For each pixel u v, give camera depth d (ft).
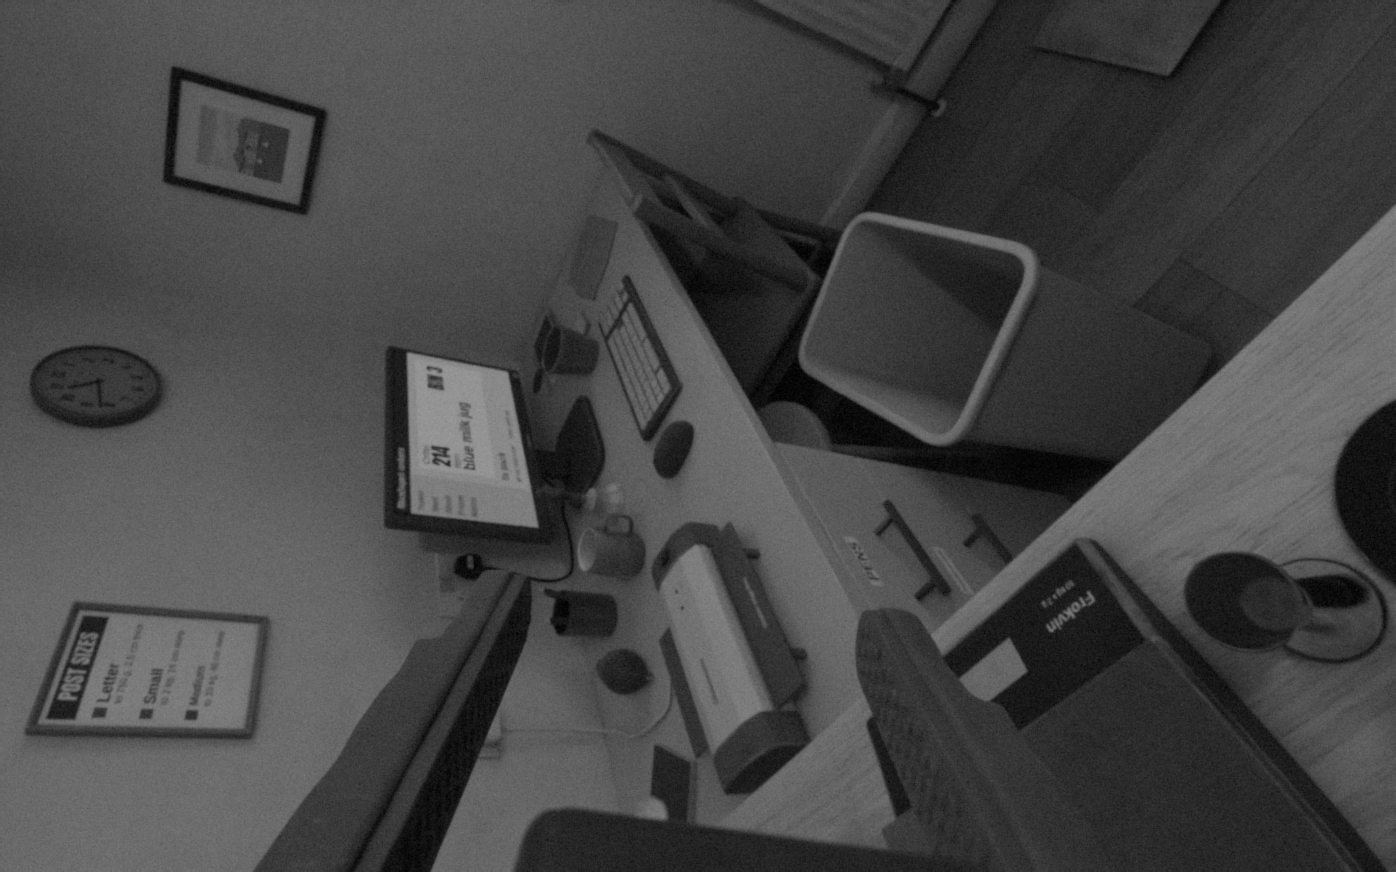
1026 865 0.281
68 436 4.307
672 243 6.314
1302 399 1.146
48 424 4.318
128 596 3.706
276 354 5.601
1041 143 4.884
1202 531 1.242
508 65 5.105
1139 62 4.303
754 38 5.310
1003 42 5.305
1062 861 0.281
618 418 4.674
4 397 4.343
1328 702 1.053
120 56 4.593
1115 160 4.396
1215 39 3.980
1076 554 1.363
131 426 4.544
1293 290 3.477
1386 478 1.023
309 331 5.978
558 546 5.165
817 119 5.821
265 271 5.743
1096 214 4.452
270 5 4.580
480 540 4.931
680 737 3.444
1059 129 4.777
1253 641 0.992
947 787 0.343
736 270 5.435
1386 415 1.035
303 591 4.120
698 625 3.094
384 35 4.825
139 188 5.141
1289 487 1.142
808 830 1.941
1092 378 3.468
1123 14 4.373
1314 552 1.100
